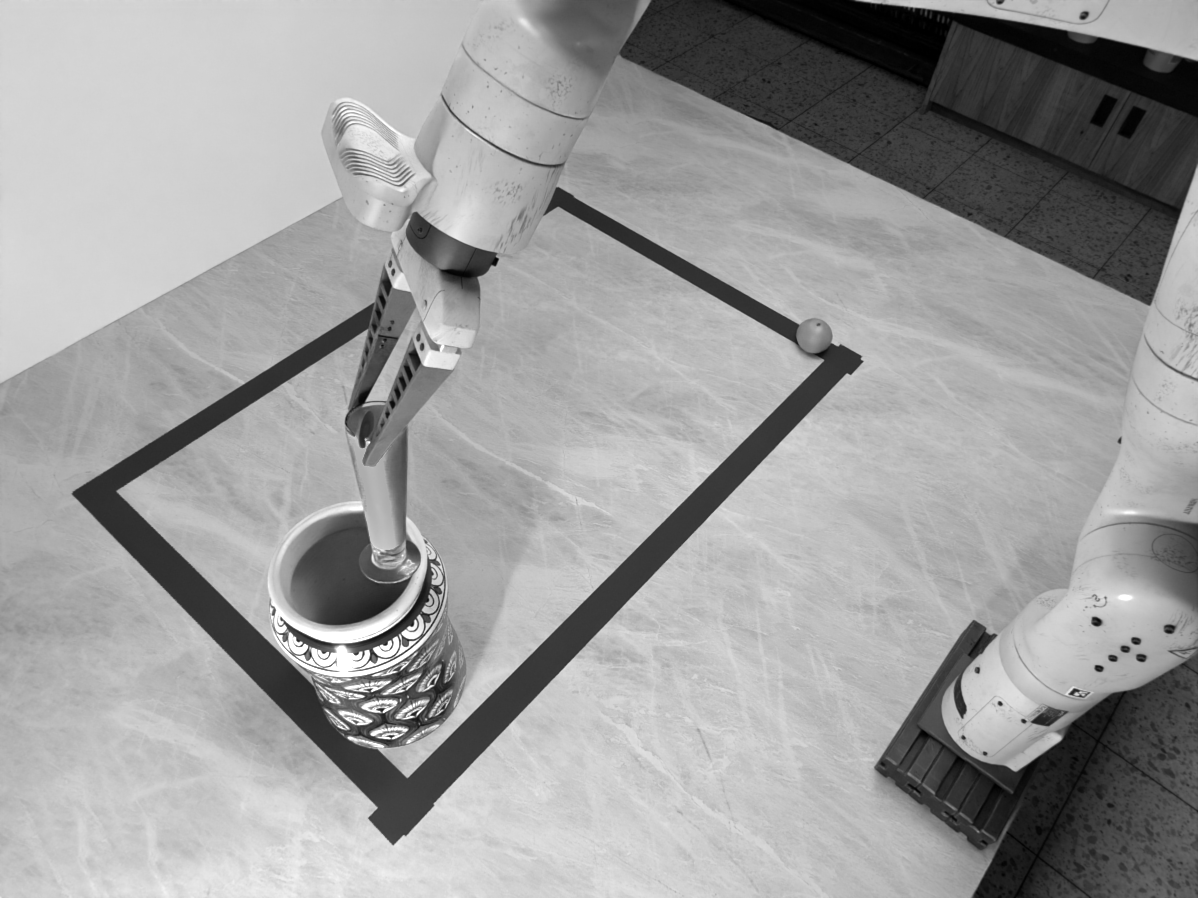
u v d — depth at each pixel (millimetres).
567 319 1243
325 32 1209
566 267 1314
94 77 1006
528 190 415
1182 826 1637
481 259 451
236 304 1235
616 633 940
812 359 1213
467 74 387
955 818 817
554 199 1418
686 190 1449
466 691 892
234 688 884
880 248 1374
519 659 916
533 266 1312
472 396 1144
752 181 1473
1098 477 1102
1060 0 328
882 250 1371
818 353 1220
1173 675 1830
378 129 417
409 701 787
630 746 864
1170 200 2777
